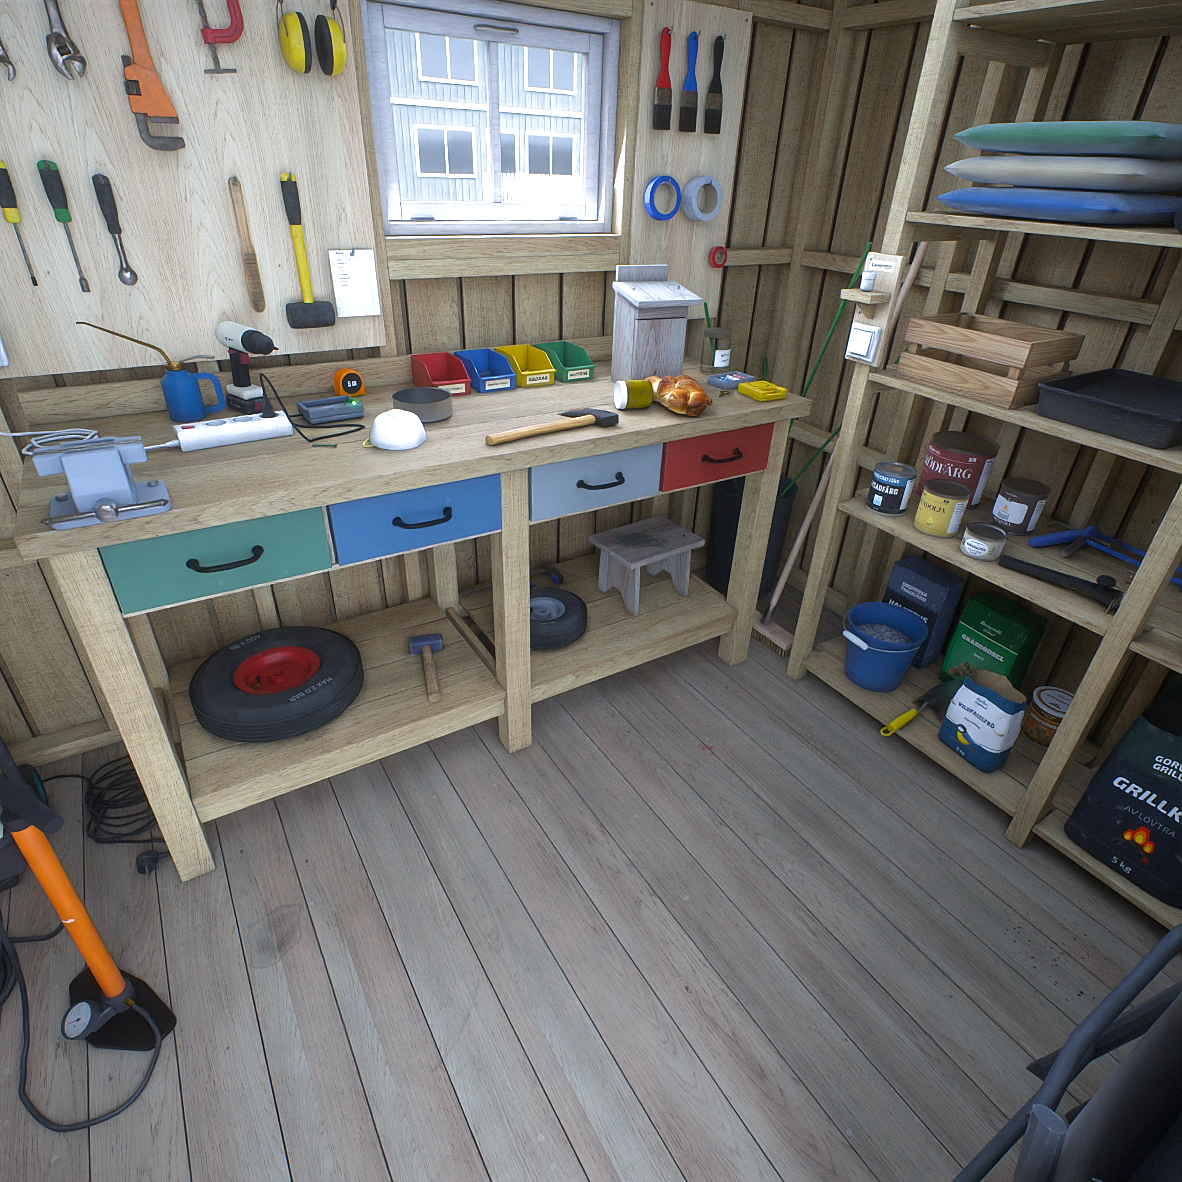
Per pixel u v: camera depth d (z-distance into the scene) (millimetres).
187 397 1552
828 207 2351
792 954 1508
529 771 1930
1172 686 1615
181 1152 1172
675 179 2064
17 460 1553
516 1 1688
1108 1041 1141
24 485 1259
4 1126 1194
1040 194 1407
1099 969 1505
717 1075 1302
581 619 2060
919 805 1879
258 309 1621
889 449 2304
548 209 2002
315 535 1379
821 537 2066
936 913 1605
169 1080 1261
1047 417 1505
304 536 1369
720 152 2101
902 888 1658
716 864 1696
